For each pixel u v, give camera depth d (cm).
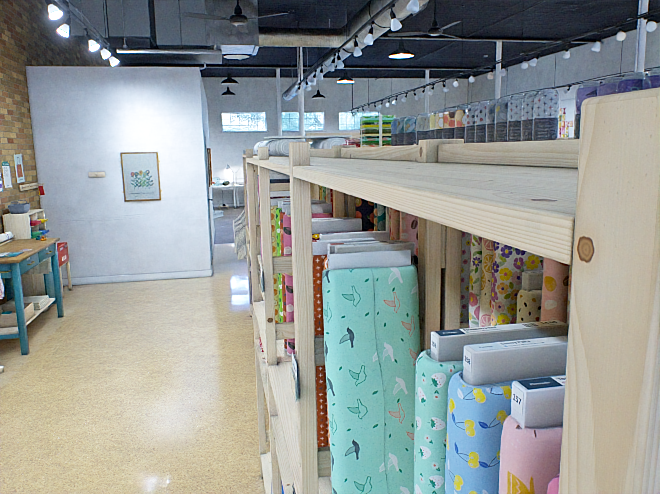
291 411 164.0
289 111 1813.3
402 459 107.7
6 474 310.3
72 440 346.8
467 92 1923.1
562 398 44.4
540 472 43.7
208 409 385.8
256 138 1806.8
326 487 126.5
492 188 36.8
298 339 107.7
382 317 106.2
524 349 53.7
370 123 223.1
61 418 376.2
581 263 20.7
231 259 926.7
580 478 21.4
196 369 457.9
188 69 749.3
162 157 761.6
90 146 740.9
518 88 1601.7
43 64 785.4
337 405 105.2
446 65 1601.7
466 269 118.1
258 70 1625.9
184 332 553.3
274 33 772.4
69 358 488.0
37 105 719.7
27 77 711.9
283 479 163.5
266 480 275.6
